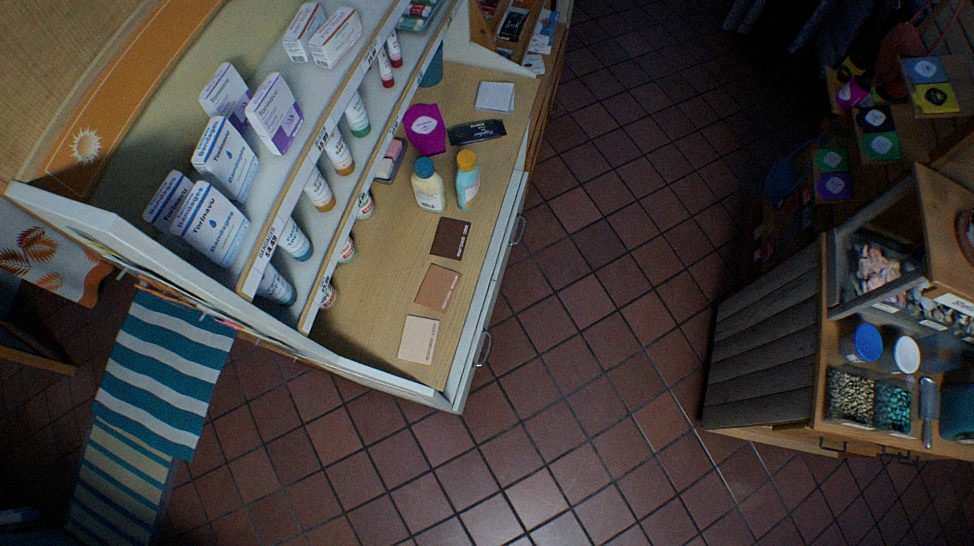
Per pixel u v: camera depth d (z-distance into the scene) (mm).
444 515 1650
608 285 1966
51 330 1878
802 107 2315
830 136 1459
